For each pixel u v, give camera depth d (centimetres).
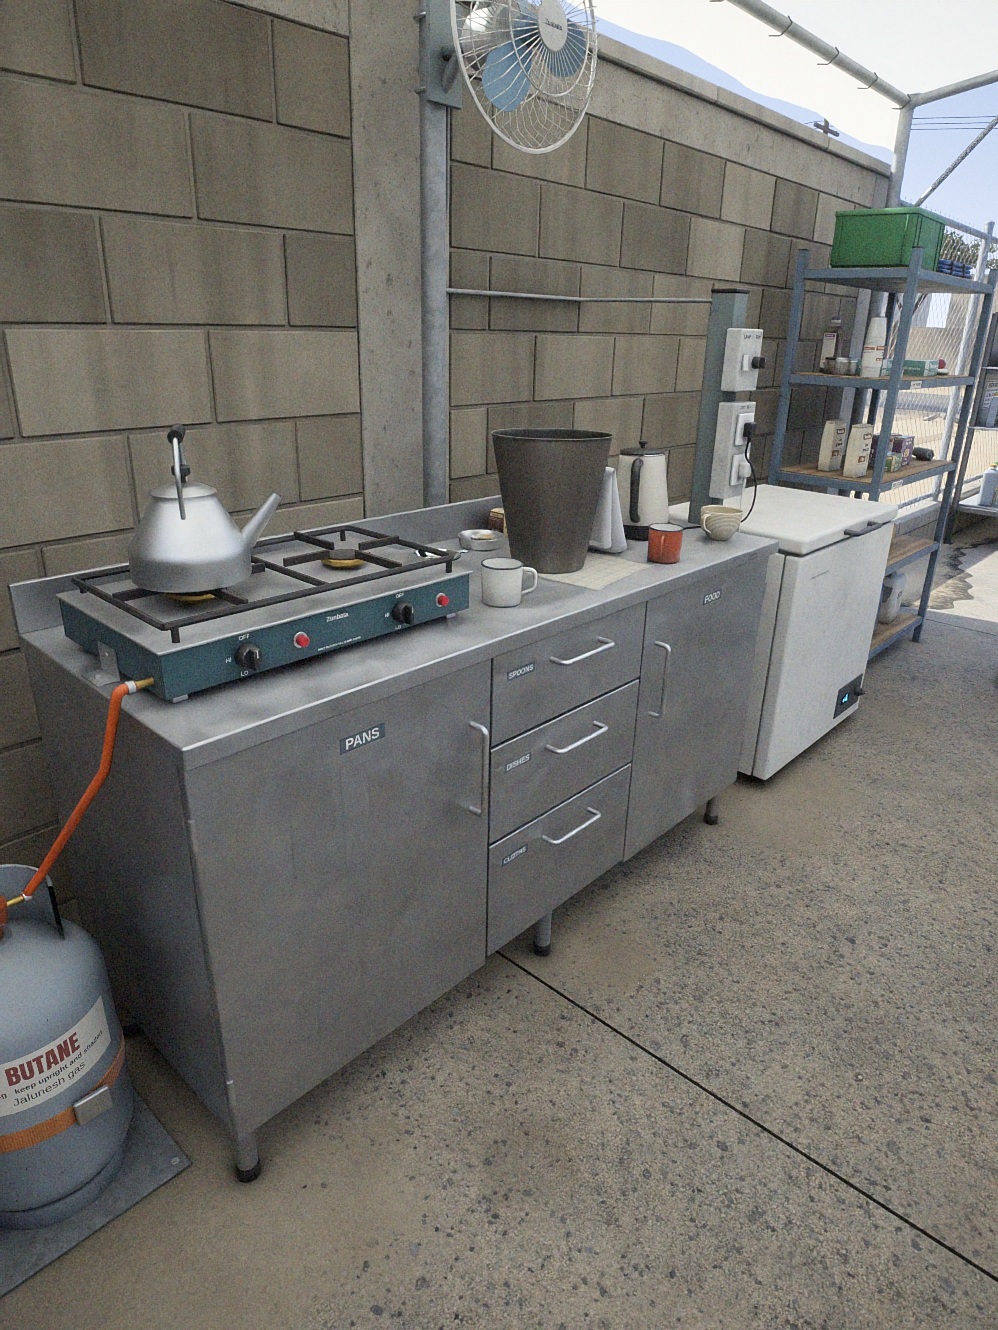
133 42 147.5
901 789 279.8
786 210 330.9
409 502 226.6
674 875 232.5
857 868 237.5
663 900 222.1
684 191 278.7
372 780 136.5
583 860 195.9
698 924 213.4
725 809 265.4
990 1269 133.7
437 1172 148.3
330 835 132.8
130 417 165.9
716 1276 132.4
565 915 215.5
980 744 312.5
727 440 227.3
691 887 227.7
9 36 133.8
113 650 124.0
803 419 393.7
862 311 410.7
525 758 166.9
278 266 180.2
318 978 139.8
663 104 258.8
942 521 393.0
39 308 148.6
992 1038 179.8
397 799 142.2
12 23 133.6
